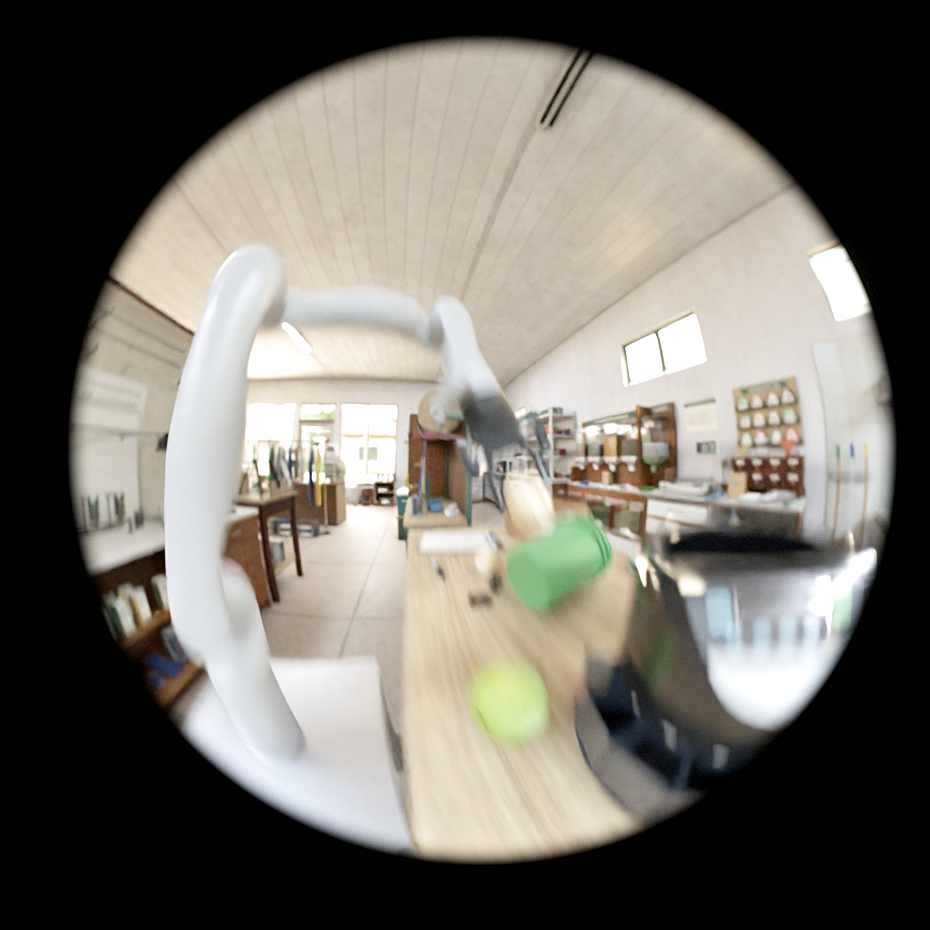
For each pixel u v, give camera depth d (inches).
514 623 15.46
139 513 17.89
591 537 18.44
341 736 7.73
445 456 85.96
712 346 59.40
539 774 4.24
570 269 85.69
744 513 48.83
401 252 76.70
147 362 20.43
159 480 26.03
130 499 17.55
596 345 122.73
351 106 18.40
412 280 95.28
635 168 34.04
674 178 32.25
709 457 63.90
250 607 7.42
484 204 56.22
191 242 34.25
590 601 17.53
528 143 33.62
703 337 62.26
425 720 7.01
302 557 84.84
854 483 17.37
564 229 64.33
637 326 92.86
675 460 77.21
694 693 3.25
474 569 25.45
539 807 2.83
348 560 90.58
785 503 27.84
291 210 44.10
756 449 47.04
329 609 54.13
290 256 64.32
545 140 32.07
